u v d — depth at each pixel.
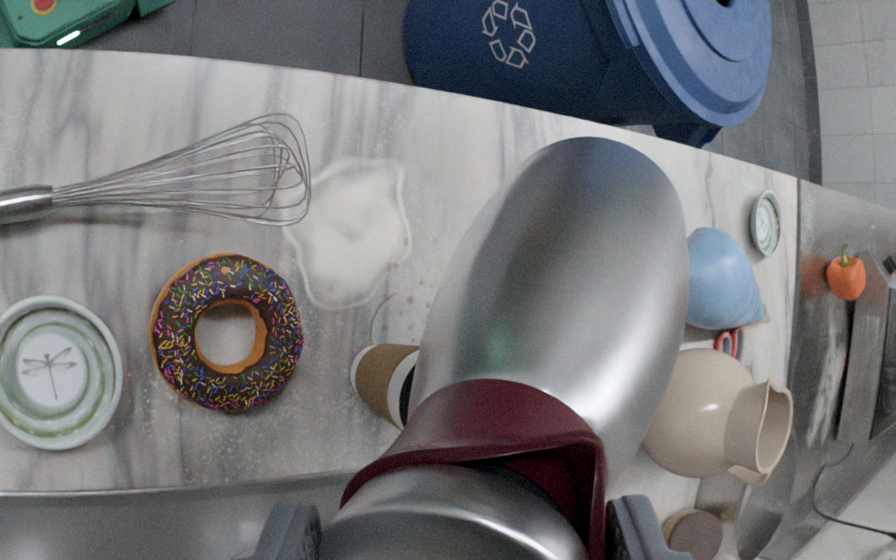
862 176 2.660
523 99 1.281
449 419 0.159
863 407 1.074
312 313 0.449
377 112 0.468
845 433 1.105
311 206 0.443
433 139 0.499
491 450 0.135
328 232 0.452
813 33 2.801
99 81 0.347
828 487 1.178
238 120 0.406
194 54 1.187
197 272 0.369
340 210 0.456
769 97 2.621
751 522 0.865
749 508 0.886
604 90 1.083
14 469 0.327
